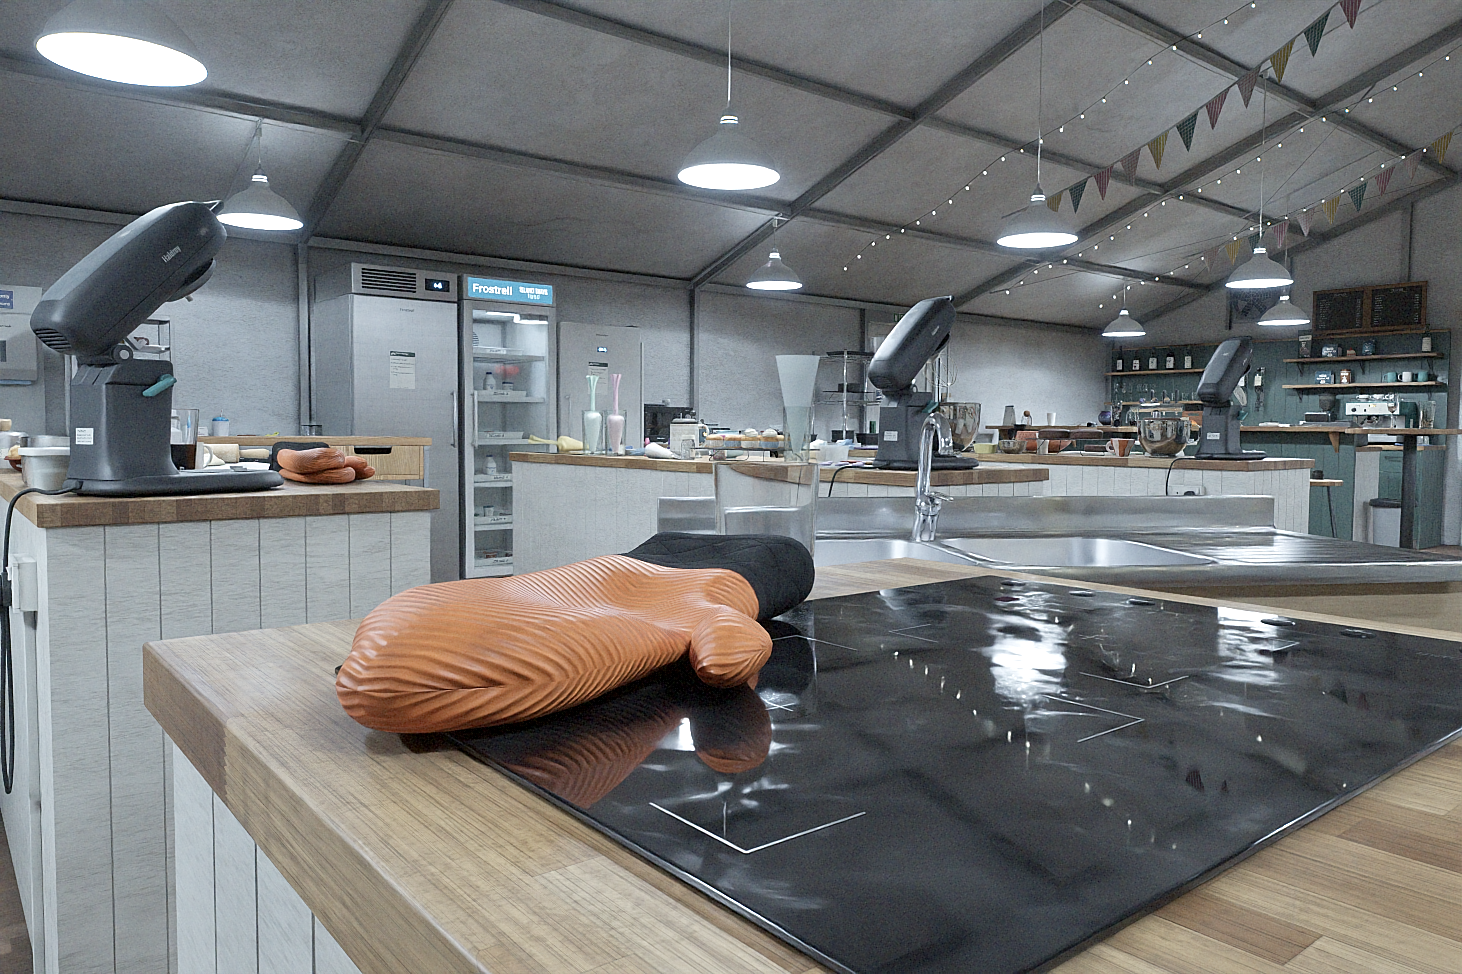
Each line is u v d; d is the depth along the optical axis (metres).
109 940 1.635
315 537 1.809
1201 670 0.500
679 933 0.245
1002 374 10.715
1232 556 1.551
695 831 0.297
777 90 5.780
